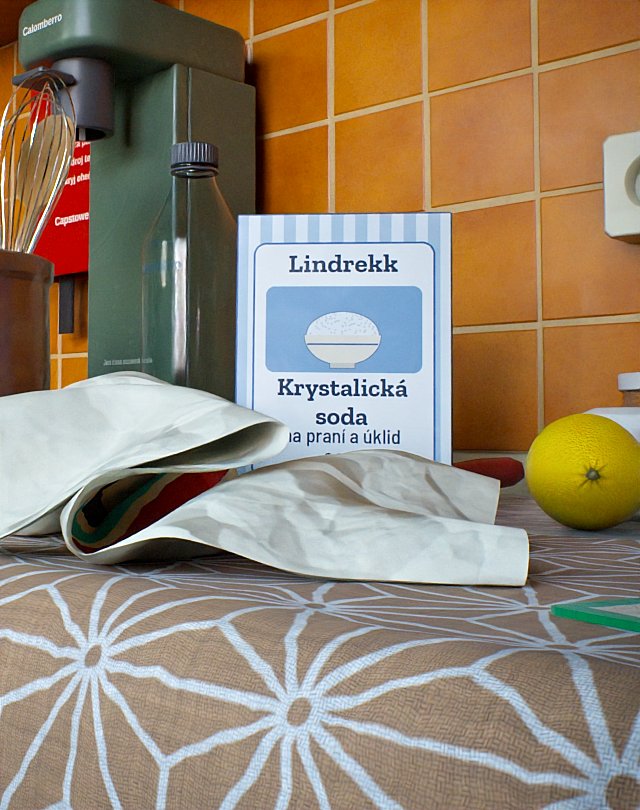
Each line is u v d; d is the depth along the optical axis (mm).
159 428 419
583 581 355
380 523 353
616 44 815
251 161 1030
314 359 647
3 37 1370
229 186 1008
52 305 1299
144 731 260
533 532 531
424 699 215
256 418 392
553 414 836
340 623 257
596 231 819
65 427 441
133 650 274
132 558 375
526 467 552
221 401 417
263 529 349
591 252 821
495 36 889
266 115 1066
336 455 428
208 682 253
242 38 1032
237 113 1020
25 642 305
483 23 898
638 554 430
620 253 805
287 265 654
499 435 868
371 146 973
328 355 646
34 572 337
